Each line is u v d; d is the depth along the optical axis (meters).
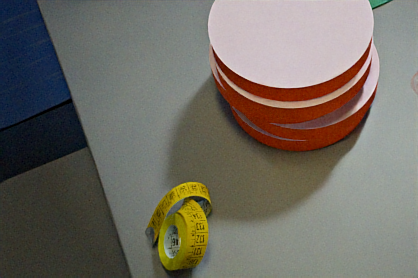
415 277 0.538
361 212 0.573
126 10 0.723
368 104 0.605
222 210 0.573
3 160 1.420
